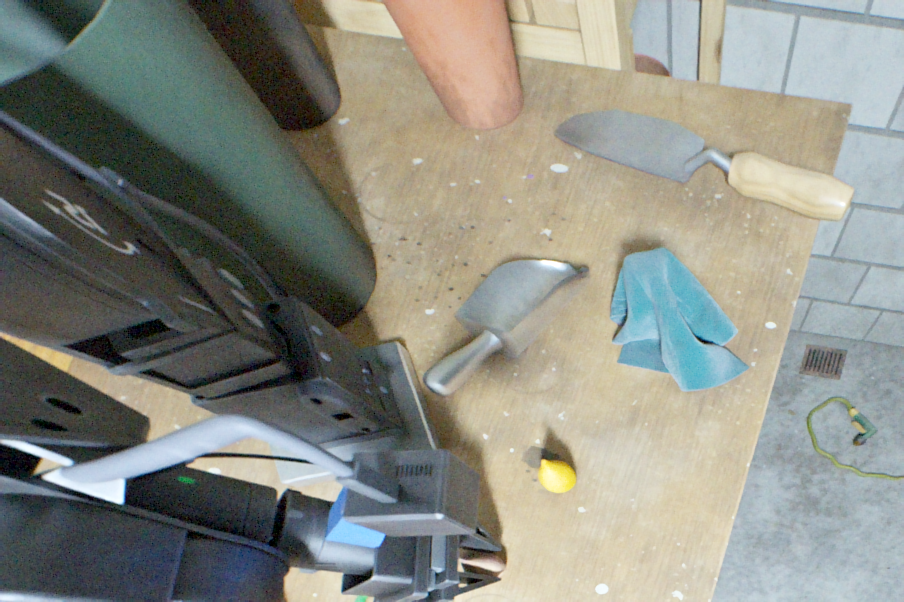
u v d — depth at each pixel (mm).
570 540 293
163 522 119
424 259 307
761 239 307
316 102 302
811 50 614
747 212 308
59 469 97
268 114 222
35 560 91
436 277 306
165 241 160
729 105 314
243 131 204
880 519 1162
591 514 294
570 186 310
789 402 1185
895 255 915
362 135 314
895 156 729
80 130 171
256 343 196
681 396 300
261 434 86
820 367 1189
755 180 291
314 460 98
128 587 103
